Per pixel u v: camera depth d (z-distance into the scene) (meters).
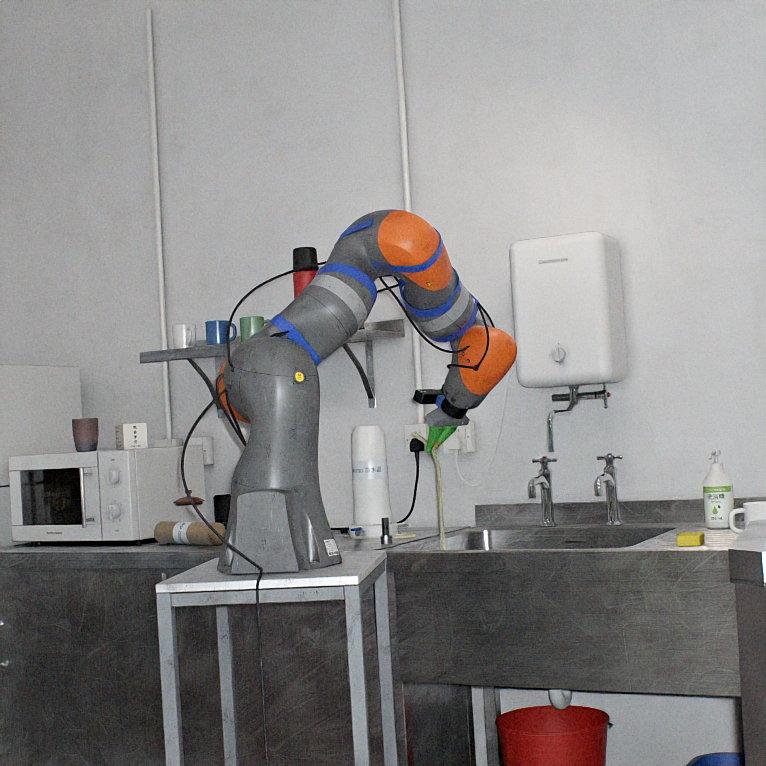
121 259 4.030
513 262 3.193
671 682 2.541
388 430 3.567
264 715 2.118
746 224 3.095
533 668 2.683
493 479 3.413
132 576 3.263
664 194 3.194
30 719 3.432
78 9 4.126
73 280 4.126
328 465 3.659
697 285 3.152
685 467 3.164
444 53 3.490
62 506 3.532
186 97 3.912
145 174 3.986
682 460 3.168
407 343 3.540
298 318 2.417
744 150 3.098
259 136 3.781
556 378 3.137
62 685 3.377
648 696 3.204
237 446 3.811
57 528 3.542
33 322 4.209
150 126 3.955
